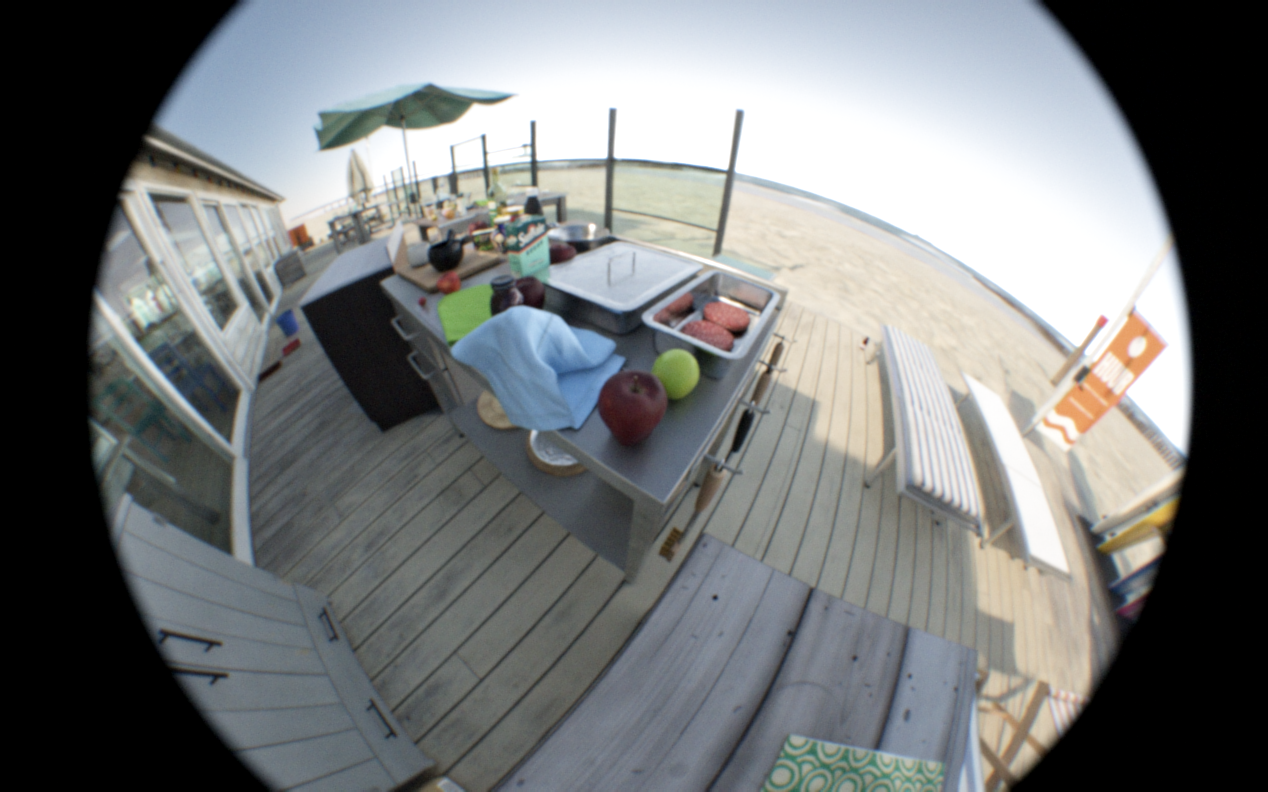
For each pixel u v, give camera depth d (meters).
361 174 4.395
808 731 0.128
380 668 0.481
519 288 0.481
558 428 0.369
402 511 0.987
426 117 2.750
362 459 1.124
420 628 0.654
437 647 0.621
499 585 0.860
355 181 4.292
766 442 1.464
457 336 0.477
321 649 0.343
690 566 0.281
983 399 1.409
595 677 0.656
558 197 2.870
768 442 1.464
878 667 0.163
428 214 2.109
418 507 1.022
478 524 1.029
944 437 1.046
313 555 0.684
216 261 0.948
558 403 0.356
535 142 3.214
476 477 1.190
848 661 0.179
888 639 0.185
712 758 0.121
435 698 0.475
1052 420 1.072
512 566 0.926
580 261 0.636
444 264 0.679
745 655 0.203
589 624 0.822
